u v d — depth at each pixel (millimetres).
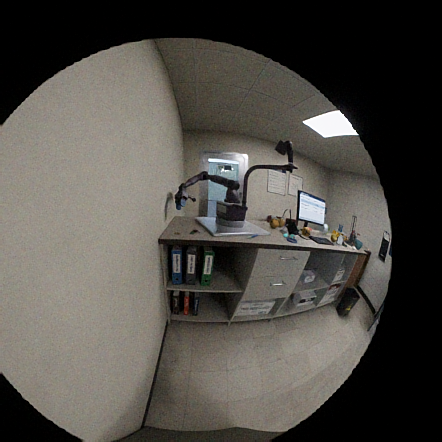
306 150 1287
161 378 675
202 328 1126
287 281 782
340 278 745
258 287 835
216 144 2001
